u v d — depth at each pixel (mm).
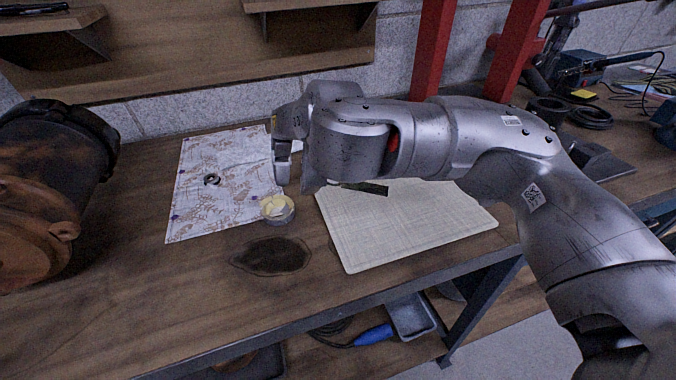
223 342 343
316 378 937
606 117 706
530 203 197
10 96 588
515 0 674
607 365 136
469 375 1061
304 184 306
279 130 293
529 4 645
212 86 704
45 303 390
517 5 672
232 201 533
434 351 987
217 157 636
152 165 638
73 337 353
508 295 1133
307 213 505
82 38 497
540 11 638
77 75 586
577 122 703
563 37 824
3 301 394
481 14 816
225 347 339
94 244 467
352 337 1031
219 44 634
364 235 456
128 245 463
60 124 435
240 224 488
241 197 541
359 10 680
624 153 612
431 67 641
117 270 427
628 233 149
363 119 172
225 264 428
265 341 365
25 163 360
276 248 446
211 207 523
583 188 173
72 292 401
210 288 399
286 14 639
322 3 521
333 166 181
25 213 314
